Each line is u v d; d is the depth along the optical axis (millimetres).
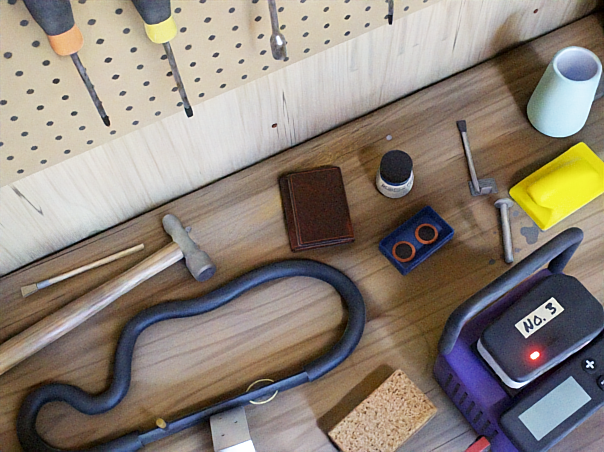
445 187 974
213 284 923
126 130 782
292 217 948
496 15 989
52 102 699
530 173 978
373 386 858
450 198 966
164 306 890
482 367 762
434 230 939
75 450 837
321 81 925
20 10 599
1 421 855
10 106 679
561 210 933
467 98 1037
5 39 616
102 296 897
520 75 1051
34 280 935
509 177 977
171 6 671
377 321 893
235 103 880
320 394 856
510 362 706
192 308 889
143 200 956
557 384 733
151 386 867
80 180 862
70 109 718
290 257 936
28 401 844
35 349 877
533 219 944
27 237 904
